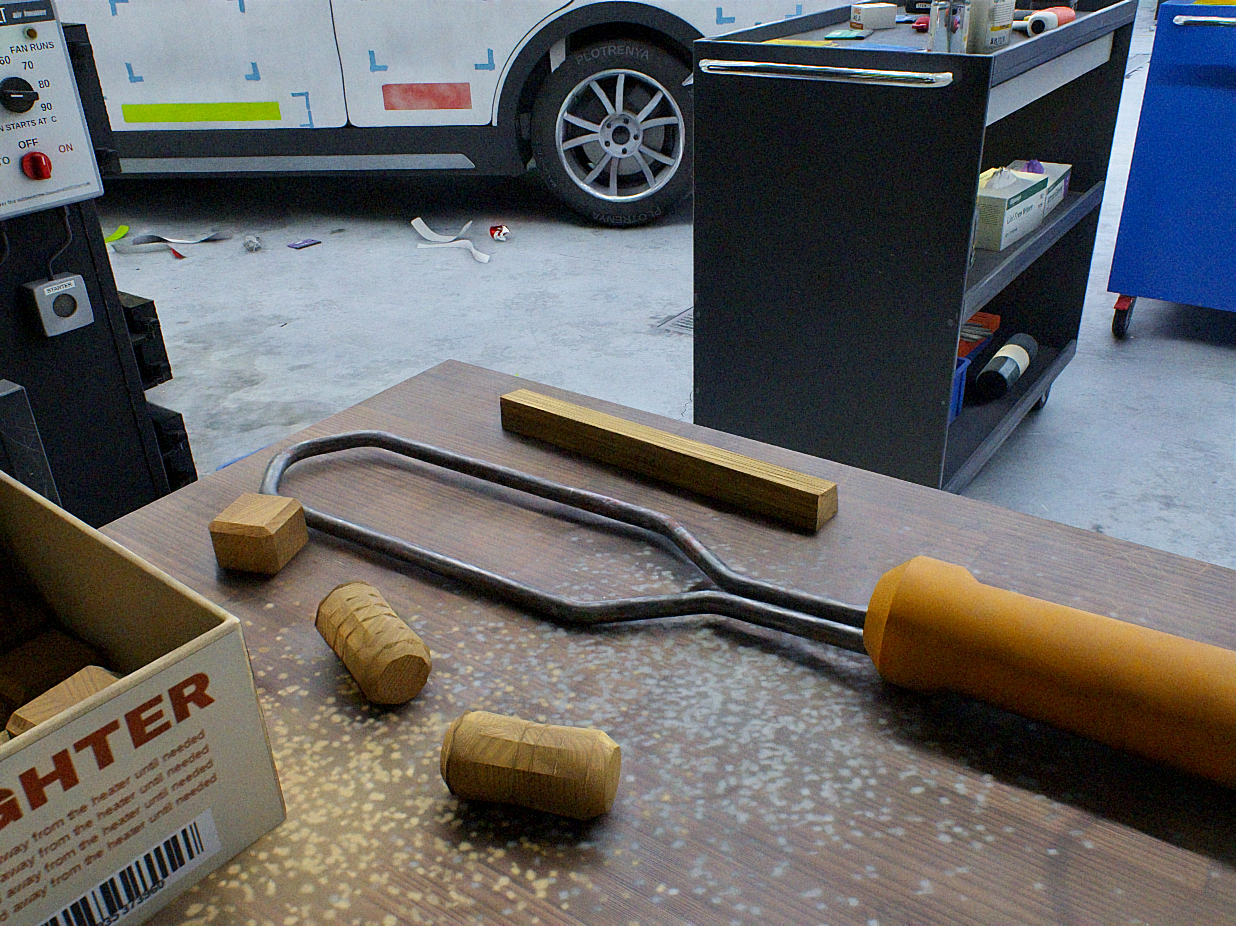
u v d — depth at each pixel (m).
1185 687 0.291
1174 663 0.296
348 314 3.304
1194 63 2.586
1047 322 2.535
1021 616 0.316
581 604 0.378
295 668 0.365
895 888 0.278
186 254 3.922
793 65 1.643
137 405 1.946
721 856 0.289
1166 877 0.278
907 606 0.325
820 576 0.403
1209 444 2.385
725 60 1.711
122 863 0.264
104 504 1.941
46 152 1.632
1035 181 2.078
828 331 1.866
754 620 0.367
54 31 1.598
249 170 4.060
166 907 0.279
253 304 3.414
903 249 1.727
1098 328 3.007
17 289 1.721
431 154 3.957
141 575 0.297
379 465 0.493
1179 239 2.759
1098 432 2.452
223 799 0.283
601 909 0.275
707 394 2.076
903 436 1.864
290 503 0.421
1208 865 0.281
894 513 0.441
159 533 0.446
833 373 1.895
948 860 0.285
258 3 3.745
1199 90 2.602
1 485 0.346
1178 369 2.745
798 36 2.021
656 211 3.987
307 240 4.011
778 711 0.338
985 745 0.322
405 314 3.288
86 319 1.780
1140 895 0.273
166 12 3.786
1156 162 2.719
